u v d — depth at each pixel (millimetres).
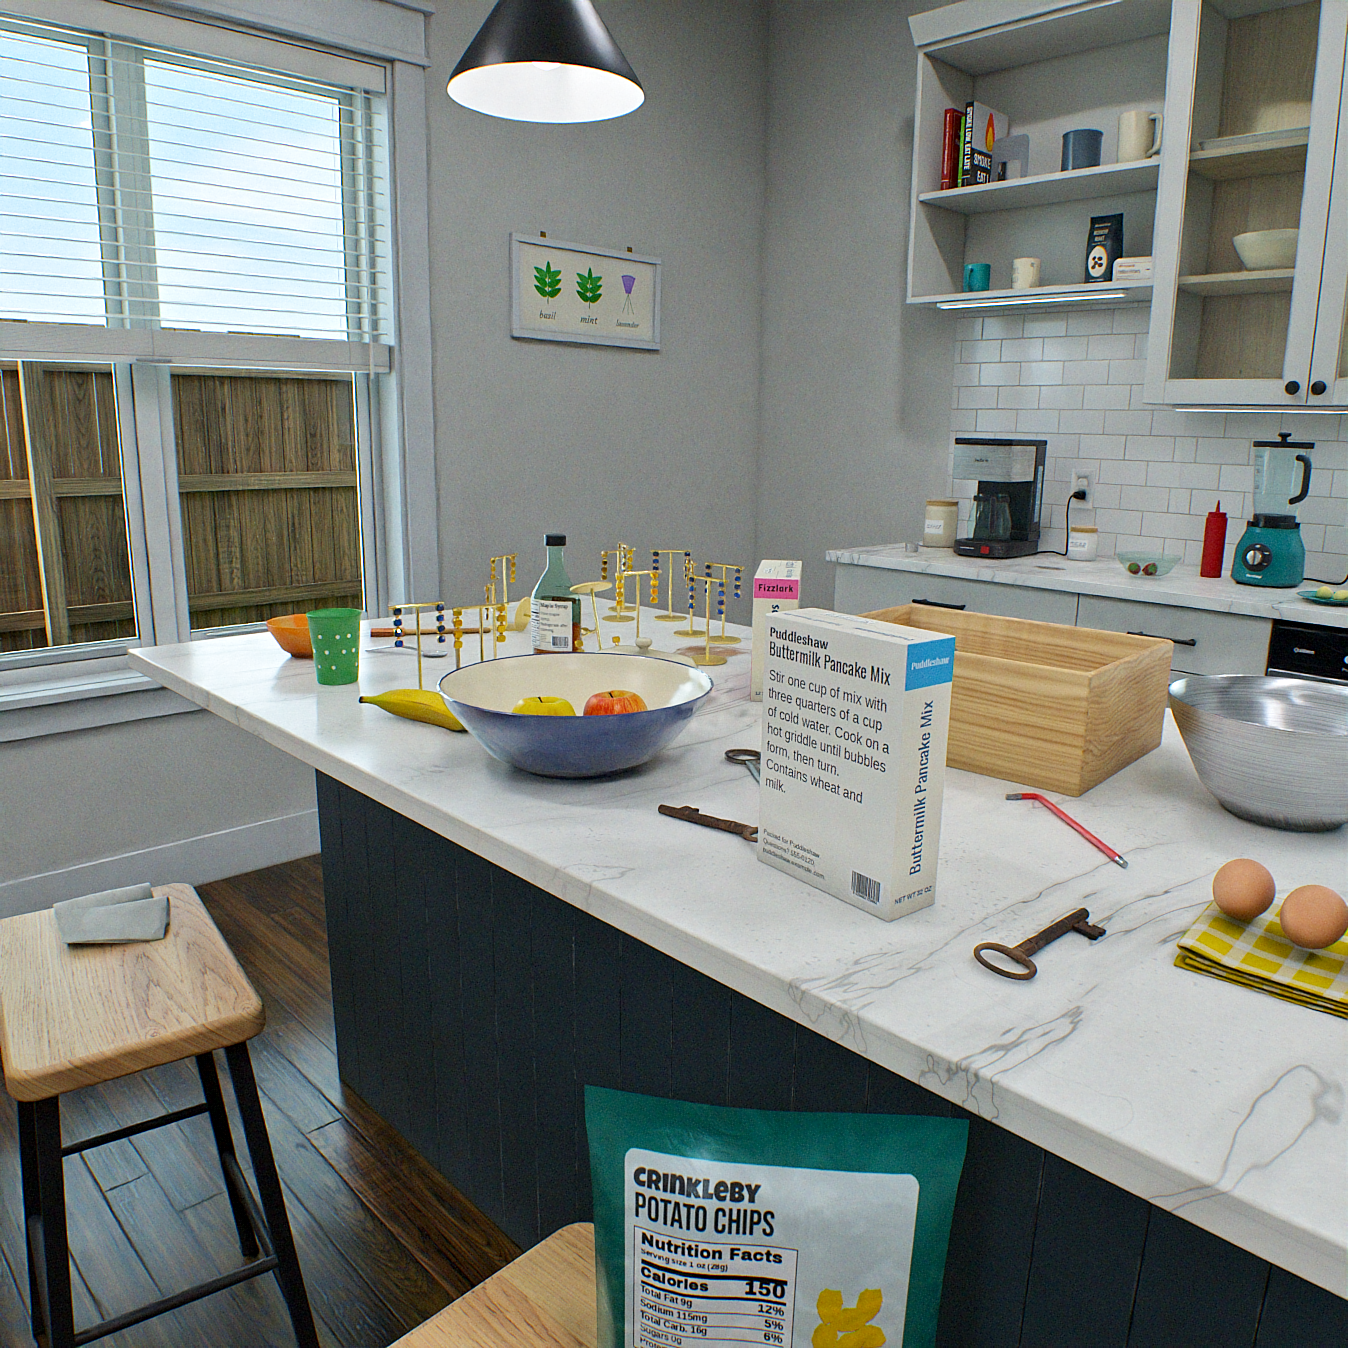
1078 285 2905
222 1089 2039
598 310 3580
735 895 836
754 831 953
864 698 783
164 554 2853
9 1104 1964
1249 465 2930
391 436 3189
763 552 4322
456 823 999
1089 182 2935
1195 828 990
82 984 1188
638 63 3522
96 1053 1057
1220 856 923
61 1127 1905
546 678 1276
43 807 2650
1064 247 3212
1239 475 2953
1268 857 922
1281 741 921
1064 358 3275
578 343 3561
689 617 2075
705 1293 535
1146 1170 537
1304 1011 669
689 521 4071
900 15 3501
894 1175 529
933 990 695
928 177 3254
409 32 2929
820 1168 533
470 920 1606
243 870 3043
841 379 3913
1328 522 2804
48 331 2488
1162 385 2763
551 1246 820
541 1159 1563
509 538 3508
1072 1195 911
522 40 1342
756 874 877
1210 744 983
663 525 3980
